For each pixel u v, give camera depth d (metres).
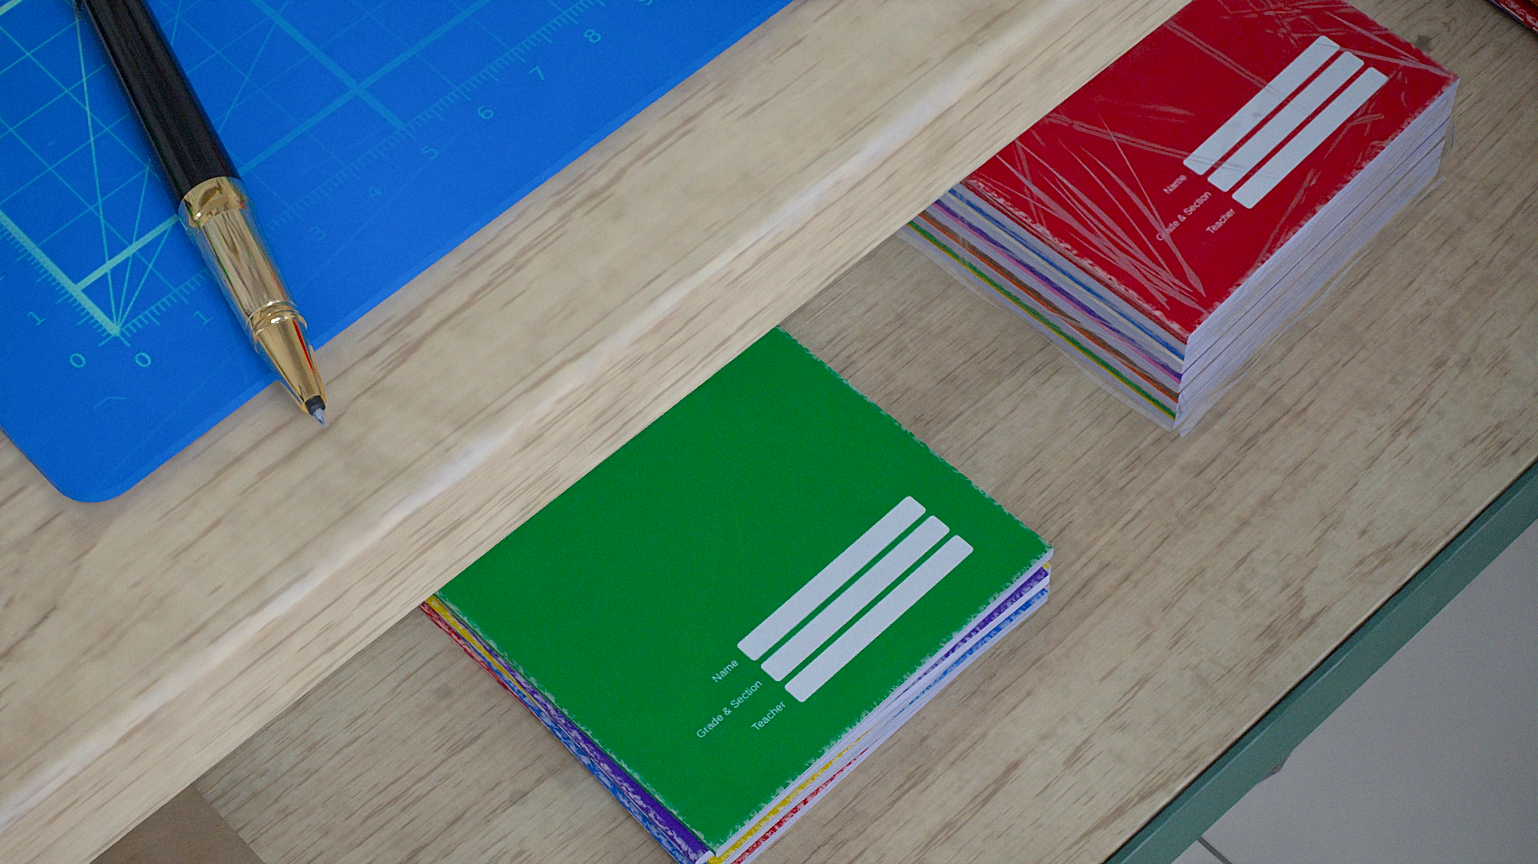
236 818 0.933
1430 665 1.205
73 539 0.384
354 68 0.422
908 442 0.961
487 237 0.407
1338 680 0.951
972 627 0.927
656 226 0.406
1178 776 0.920
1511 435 0.980
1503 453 0.977
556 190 0.411
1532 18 1.065
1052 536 0.971
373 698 0.954
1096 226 0.970
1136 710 0.934
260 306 0.389
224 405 0.391
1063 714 0.935
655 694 0.917
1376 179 0.995
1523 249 1.022
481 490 0.393
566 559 0.945
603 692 0.918
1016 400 1.000
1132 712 0.933
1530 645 1.207
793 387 0.976
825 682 0.915
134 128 0.418
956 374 1.008
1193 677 0.939
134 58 0.413
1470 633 1.212
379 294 0.400
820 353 1.016
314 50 0.424
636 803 0.905
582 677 0.922
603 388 0.399
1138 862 0.917
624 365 0.399
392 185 0.410
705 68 0.421
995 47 0.420
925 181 0.427
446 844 0.923
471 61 0.421
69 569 0.382
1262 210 0.970
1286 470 0.979
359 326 0.400
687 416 0.972
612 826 0.923
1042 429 0.993
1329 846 1.164
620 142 0.415
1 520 0.387
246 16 0.429
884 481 0.954
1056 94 0.439
